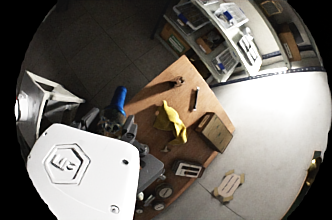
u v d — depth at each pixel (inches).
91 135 3.22
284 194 7.18
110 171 2.38
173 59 56.49
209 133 19.74
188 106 20.79
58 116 27.93
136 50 49.71
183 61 20.29
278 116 18.09
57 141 2.33
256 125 21.68
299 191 4.46
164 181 19.43
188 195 19.94
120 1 43.70
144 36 50.67
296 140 11.37
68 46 36.23
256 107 25.43
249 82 35.97
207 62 40.34
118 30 45.69
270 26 14.38
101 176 2.14
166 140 19.44
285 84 21.13
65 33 33.82
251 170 15.31
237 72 49.58
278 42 15.59
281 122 16.58
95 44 42.15
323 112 6.48
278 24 17.39
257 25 25.77
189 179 21.36
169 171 19.75
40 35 21.69
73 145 2.53
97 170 2.23
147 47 51.53
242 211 10.48
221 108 23.69
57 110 27.73
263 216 7.09
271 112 20.40
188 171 19.08
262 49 31.45
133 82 49.93
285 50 16.23
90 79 42.68
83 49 40.01
